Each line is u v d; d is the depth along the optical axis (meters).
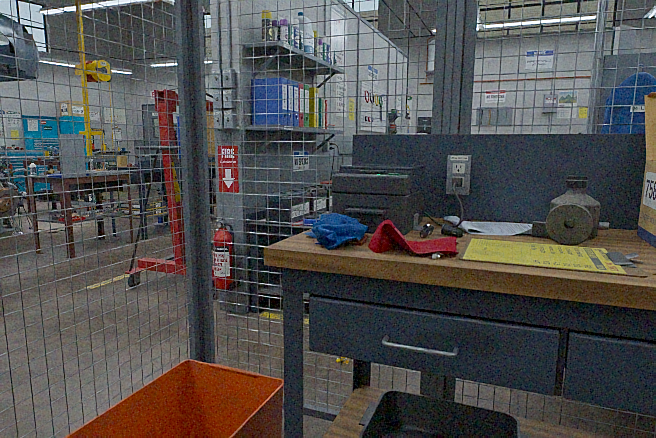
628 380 0.801
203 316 1.926
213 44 2.891
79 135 4.587
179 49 1.720
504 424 1.304
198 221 1.858
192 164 1.815
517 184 1.356
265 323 2.950
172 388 1.679
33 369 2.328
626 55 3.372
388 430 1.382
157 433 1.614
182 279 3.902
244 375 1.656
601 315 0.812
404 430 1.382
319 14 3.906
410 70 8.844
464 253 0.962
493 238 1.137
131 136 11.591
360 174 1.192
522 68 8.121
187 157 1.783
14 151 9.147
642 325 0.790
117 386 2.170
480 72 8.386
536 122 8.168
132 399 1.501
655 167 1.077
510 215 1.377
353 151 1.530
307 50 3.250
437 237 1.145
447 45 1.399
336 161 4.523
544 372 0.851
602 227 1.132
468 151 1.394
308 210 3.226
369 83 5.343
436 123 1.455
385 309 0.951
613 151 1.253
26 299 3.374
